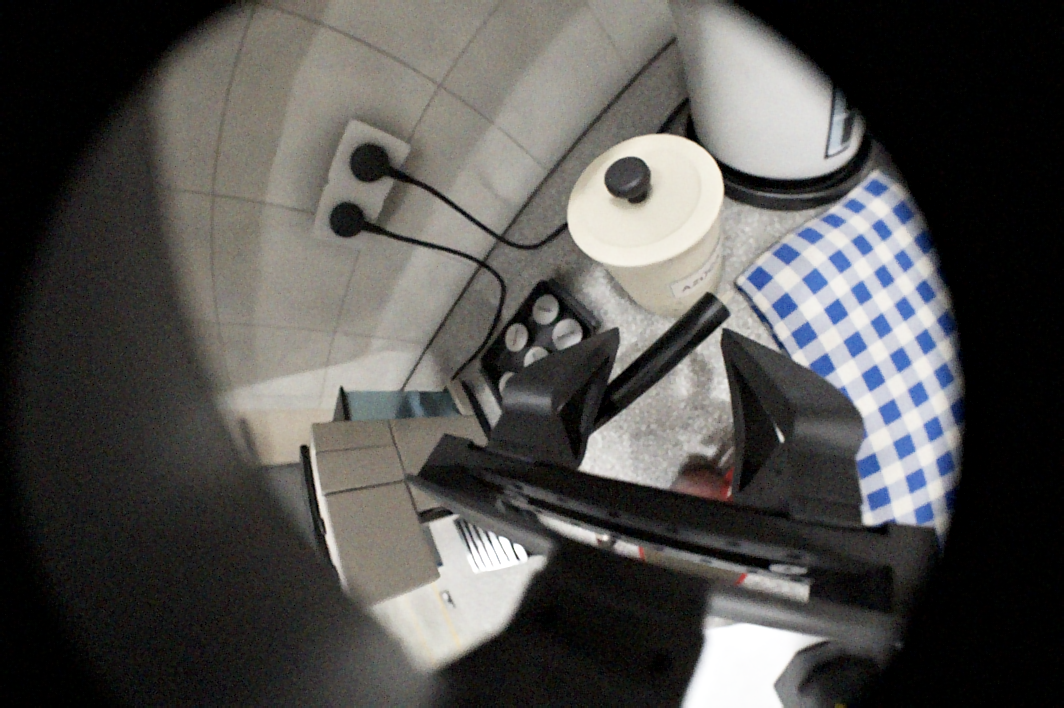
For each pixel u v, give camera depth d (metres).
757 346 0.062
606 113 0.207
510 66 0.148
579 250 0.275
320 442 0.236
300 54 0.083
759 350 0.060
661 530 0.051
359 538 0.203
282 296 0.305
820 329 0.101
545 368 0.091
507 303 0.370
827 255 0.082
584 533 0.283
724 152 0.107
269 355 0.378
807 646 0.130
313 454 0.232
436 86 0.156
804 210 0.093
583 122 0.223
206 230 0.175
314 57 0.091
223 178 0.144
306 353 0.418
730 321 0.165
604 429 0.267
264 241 0.229
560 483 0.065
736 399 0.073
